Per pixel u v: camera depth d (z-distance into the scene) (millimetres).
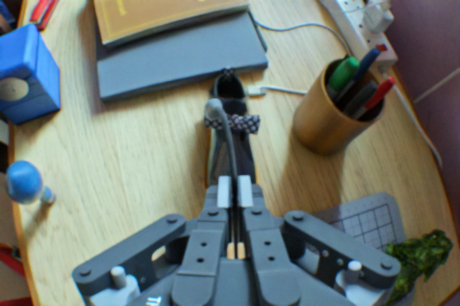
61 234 303
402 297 283
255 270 96
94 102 359
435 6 383
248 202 149
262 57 386
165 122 363
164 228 127
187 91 379
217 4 385
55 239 300
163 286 95
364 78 319
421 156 401
